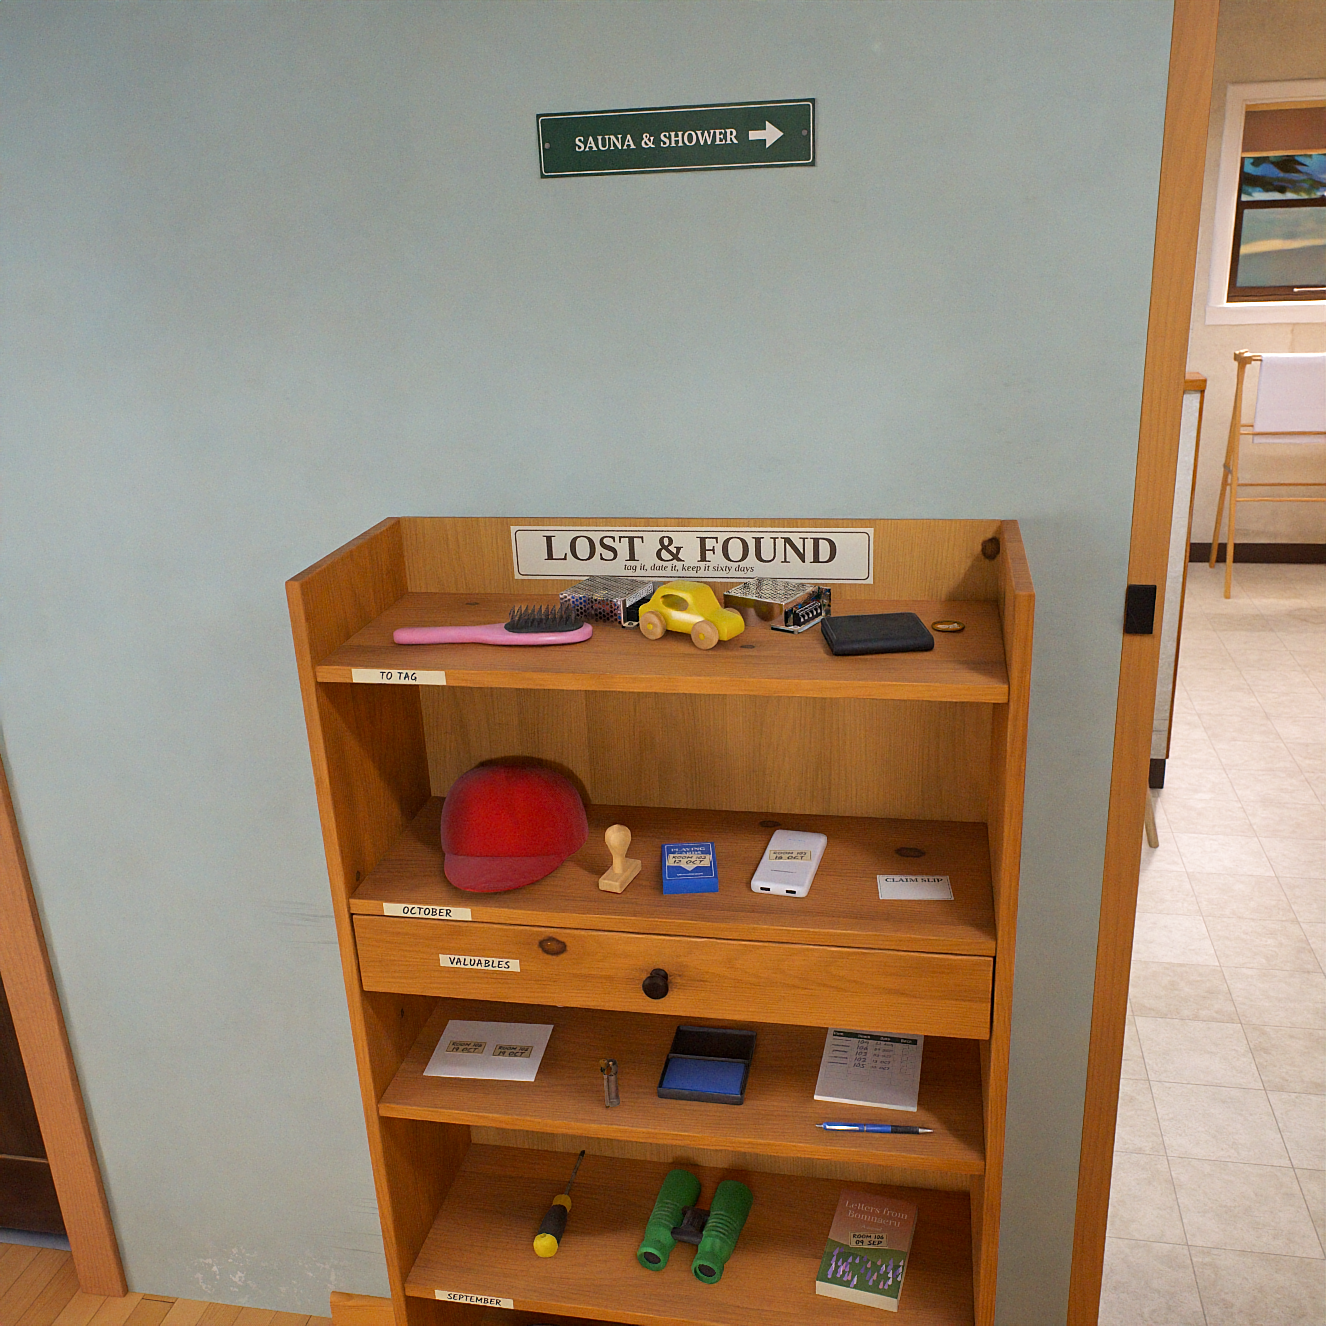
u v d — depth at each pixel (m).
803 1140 1.573
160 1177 2.208
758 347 1.543
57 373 1.727
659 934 1.505
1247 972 3.087
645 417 1.597
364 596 1.593
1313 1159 2.502
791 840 1.626
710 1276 1.749
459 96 1.508
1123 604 1.566
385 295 1.606
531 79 1.487
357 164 1.558
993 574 1.571
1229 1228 2.349
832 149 1.452
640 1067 1.717
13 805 1.992
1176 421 1.483
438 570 1.708
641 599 1.598
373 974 1.597
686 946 1.498
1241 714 4.525
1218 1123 2.607
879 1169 1.905
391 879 1.609
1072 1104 1.819
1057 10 1.365
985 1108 1.557
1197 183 1.396
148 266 1.652
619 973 1.528
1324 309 5.773
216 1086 2.112
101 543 1.804
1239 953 3.162
